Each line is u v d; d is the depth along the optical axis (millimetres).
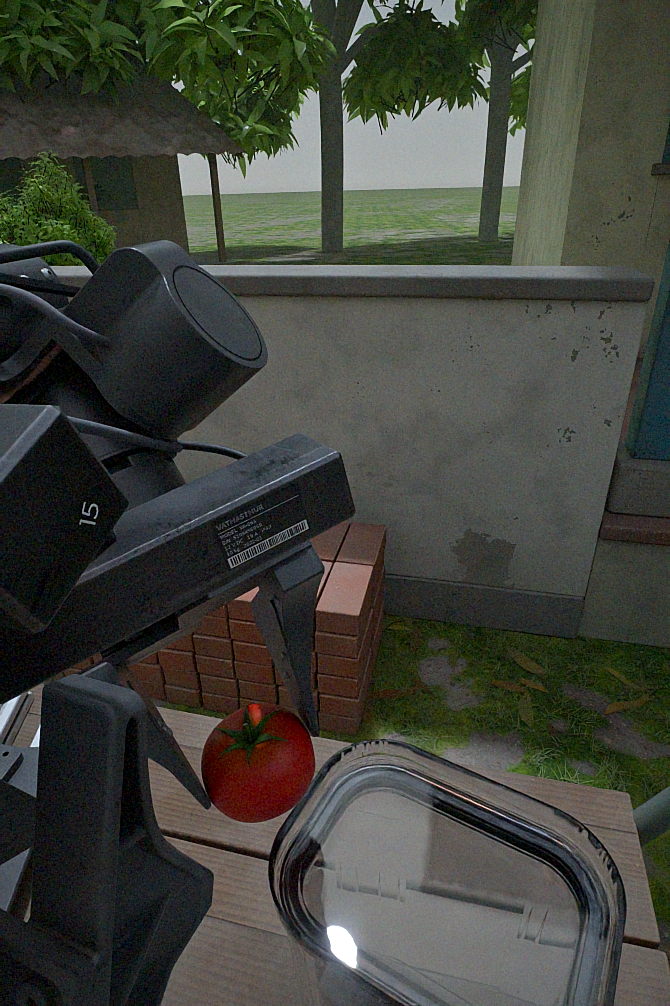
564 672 1710
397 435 1677
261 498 184
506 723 1566
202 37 8829
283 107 14705
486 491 1691
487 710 1593
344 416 1689
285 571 235
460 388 1571
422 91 12545
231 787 275
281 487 186
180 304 222
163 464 268
